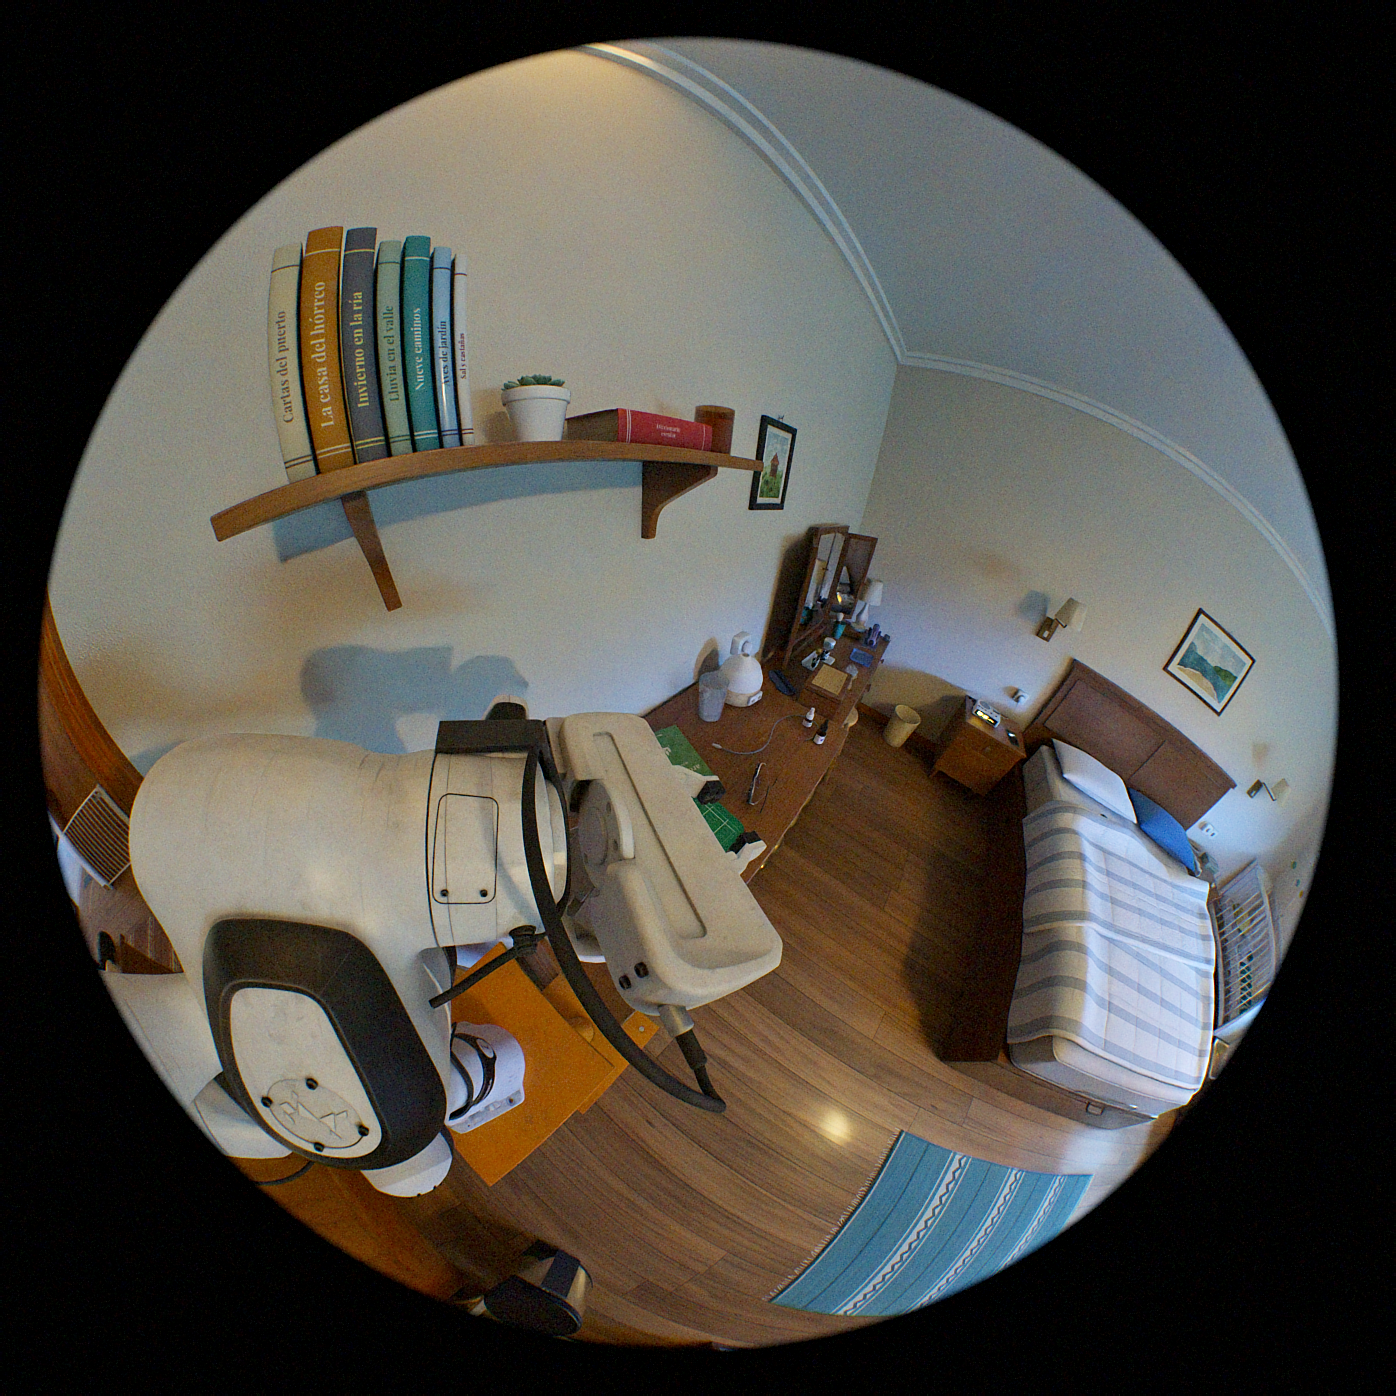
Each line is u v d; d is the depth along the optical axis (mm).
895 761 2084
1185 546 508
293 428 101
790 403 763
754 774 772
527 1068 335
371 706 373
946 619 1761
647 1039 859
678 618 888
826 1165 456
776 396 706
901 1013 896
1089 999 374
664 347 427
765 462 812
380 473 159
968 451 1223
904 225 305
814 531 1334
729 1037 885
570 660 665
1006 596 1429
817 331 659
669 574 773
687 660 1029
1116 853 757
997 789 1736
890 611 2015
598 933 133
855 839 1607
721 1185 430
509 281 214
